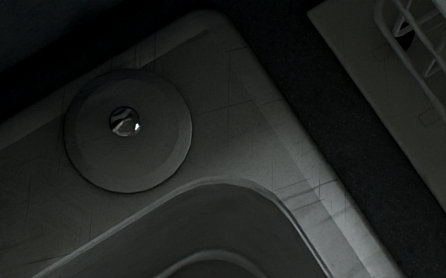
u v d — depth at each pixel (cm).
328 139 54.4
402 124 53.9
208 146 54.1
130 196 53.4
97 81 54.5
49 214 53.1
